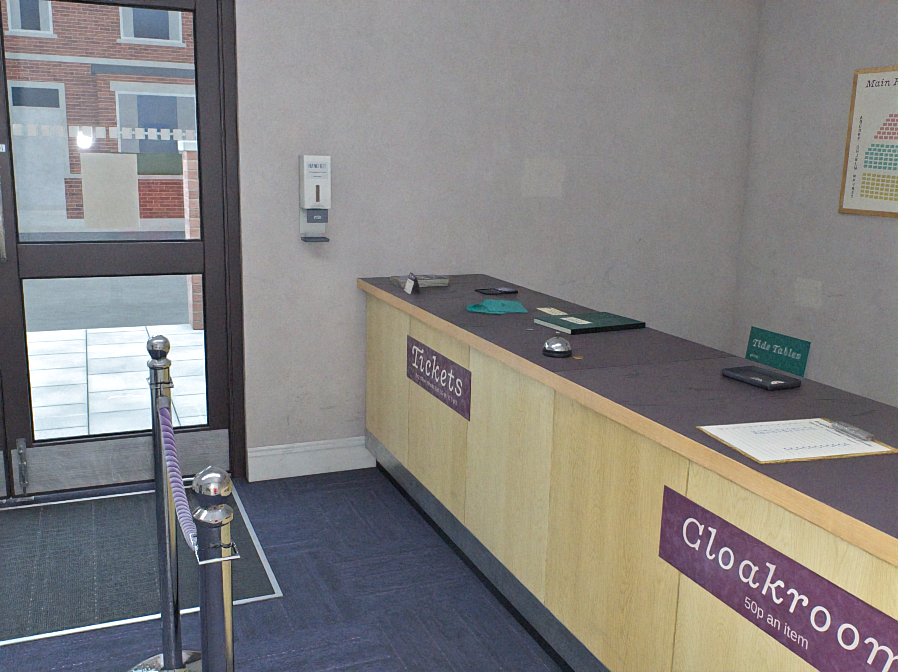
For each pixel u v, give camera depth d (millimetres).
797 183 4280
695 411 1940
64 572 2984
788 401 2040
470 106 3927
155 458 2232
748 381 2184
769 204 4463
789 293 4371
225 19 3497
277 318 3772
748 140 4571
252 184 3618
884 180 3800
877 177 3832
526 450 2515
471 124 3946
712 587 1771
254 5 3483
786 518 1572
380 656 2543
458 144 3940
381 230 3878
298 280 3775
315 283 3808
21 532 3282
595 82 4150
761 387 2146
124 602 2798
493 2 3872
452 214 3997
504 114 3999
